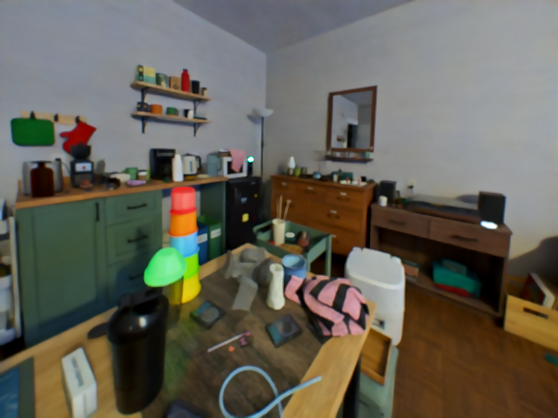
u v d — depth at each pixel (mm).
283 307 608
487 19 1668
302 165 2851
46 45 1439
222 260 852
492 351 1238
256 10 2174
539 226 1535
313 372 437
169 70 2090
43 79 1437
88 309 1319
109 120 1736
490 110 1675
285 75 2982
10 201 1357
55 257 1194
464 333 1356
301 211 2335
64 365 388
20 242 1084
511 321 1367
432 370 1122
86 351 468
